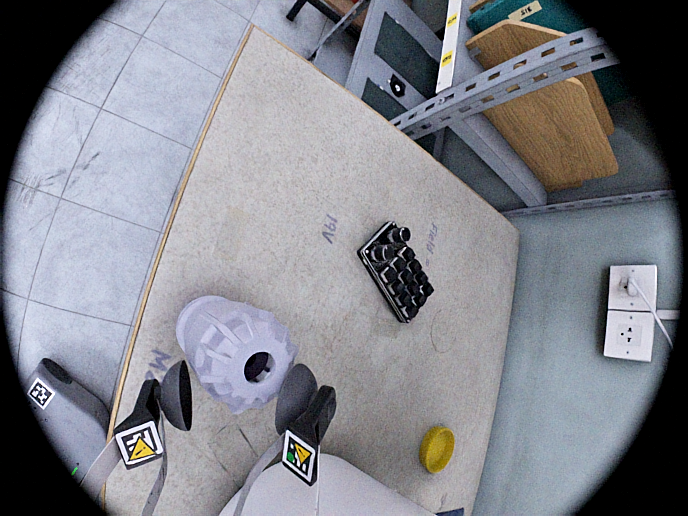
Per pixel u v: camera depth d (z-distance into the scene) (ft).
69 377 2.405
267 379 0.534
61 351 2.444
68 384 2.280
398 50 2.913
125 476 0.793
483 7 1.511
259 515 0.825
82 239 2.588
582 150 1.664
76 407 2.114
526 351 2.045
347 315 1.298
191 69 3.172
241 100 1.043
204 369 0.522
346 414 1.284
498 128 1.723
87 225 2.614
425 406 1.591
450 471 1.736
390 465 1.435
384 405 1.415
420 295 1.433
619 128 1.877
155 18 2.906
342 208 1.294
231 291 1.015
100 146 2.670
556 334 1.918
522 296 2.189
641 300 1.490
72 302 2.525
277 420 0.485
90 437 2.150
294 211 1.160
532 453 1.787
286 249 1.137
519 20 1.488
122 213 2.798
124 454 0.404
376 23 2.759
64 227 2.495
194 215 0.950
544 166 1.930
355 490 0.881
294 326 1.149
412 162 1.566
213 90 3.323
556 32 1.324
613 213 1.815
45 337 2.365
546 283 2.072
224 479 0.972
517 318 2.171
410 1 4.458
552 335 1.937
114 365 2.716
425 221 1.616
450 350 1.727
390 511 0.778
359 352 1.332
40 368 2.053
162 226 3.018
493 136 1.707
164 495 0.854
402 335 1.494
